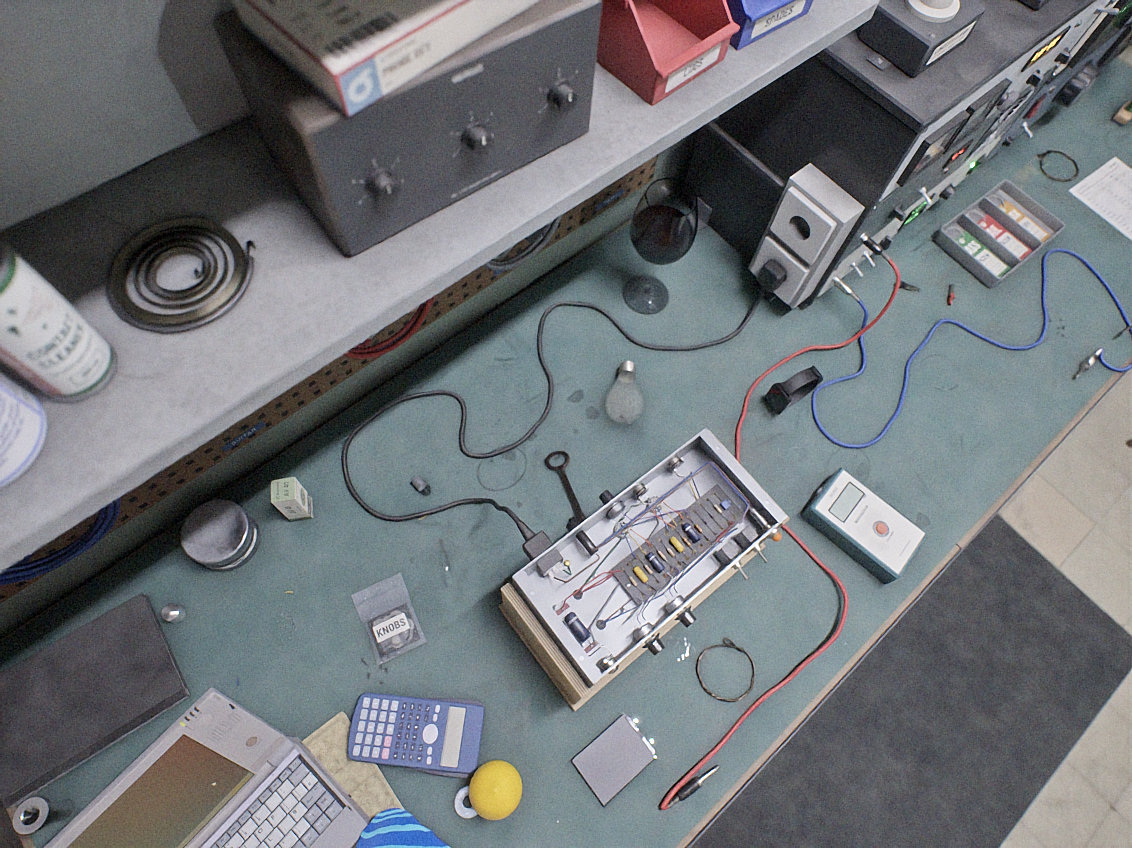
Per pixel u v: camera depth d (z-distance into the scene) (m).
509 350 1.103
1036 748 1.709
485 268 1.000
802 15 0.689
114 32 0.490
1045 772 1.688
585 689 0.777
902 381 1.120
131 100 0.530
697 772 0.868
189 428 0.475
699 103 0.632
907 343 1.151
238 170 0.570
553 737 0.876
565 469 1.026
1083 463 2.046
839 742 1.689
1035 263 1.237
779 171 1.026
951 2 0.804
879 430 1.081
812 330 1.151
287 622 0.915
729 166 1.102
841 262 1.063
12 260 0.393
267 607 0.922
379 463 1.013
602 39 0.622
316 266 0.536
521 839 0.828
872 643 0.948
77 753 0.828
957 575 1.879
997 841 1.621
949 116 0.874
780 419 1.079
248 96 0.505
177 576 0.931
